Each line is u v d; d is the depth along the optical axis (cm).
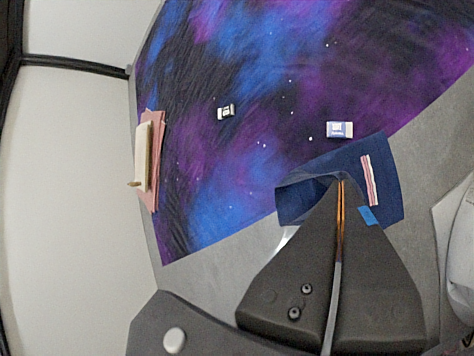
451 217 12.0
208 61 45.0
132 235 70.4
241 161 38.8
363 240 5.1
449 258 11.2
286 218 31.0
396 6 15.8
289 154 31.8
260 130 35.5
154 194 62.1
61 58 55.0
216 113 43.3
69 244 46.8
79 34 54.9
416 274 16.5
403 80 17.6
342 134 24.4
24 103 37.8
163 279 65.5
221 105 42.2
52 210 44.2
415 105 16.7
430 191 15.6
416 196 17.4
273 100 33.4
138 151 64.3
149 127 59.4
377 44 19.8
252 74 36.2
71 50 57.5
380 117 21.0
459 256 8.8
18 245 27.8
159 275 67.7
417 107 16.5
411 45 15.5
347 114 24.7
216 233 44.3
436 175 14.8
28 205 35.3
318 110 27.9
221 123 42.3
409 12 14.2
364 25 20.7
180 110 53.4
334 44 24.8
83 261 49.5
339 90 25.2
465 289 6.6
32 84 41.8
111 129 77.1
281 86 32.1
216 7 42.9
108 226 62.9
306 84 29.0
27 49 35.0
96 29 59.7
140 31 76.5
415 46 15.0
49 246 39.5
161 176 61.8
